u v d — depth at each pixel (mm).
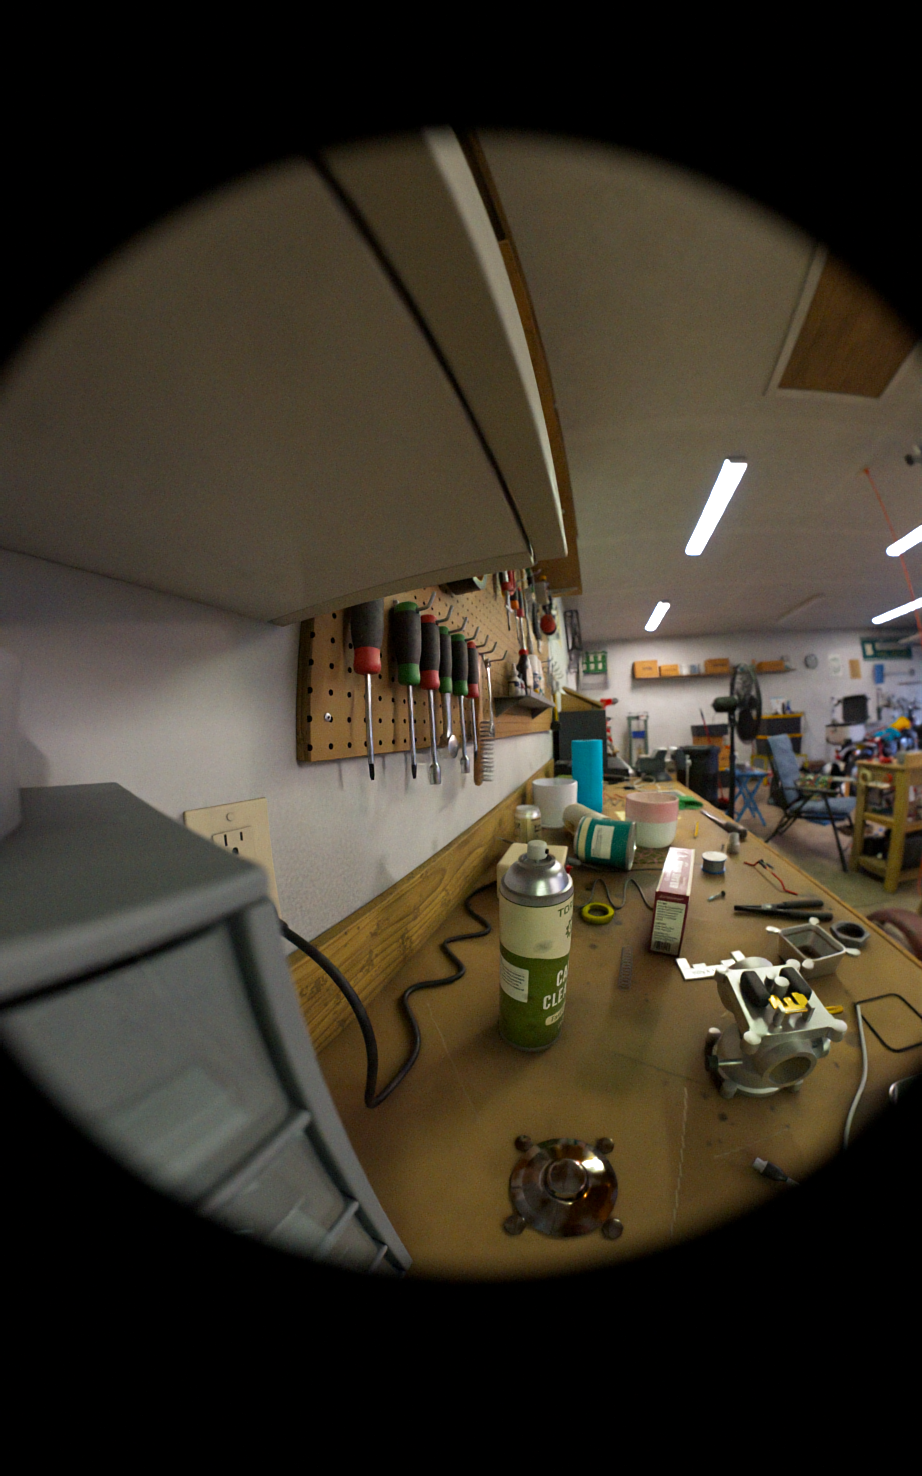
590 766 1053
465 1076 183
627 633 5337
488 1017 258
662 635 5379
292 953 217
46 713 90
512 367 58
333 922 274
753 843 594
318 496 103
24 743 78
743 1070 120
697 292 518
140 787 138
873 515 1310
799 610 3366
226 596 176
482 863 638
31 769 81
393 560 160
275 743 243
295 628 267
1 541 56
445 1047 217
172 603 161
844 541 1746
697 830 744
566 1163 90
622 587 3444
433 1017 258
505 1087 170
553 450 746
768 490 1501
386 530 132
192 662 177
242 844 196
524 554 158
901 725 2280
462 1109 150
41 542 71
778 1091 96
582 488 1854
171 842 56
